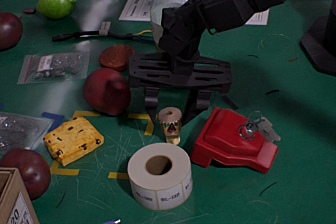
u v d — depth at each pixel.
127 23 1.205
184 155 0.851
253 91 1.007
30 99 1.056
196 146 0.863
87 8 1.265
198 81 0.835
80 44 1.167
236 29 1.148
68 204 0.865
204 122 0.963
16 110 1.038
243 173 0.873
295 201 0.824
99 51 1.143
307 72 1.028
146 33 1.171
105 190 0.877
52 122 1.004
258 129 0.927
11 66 1.137
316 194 0.829
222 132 0.856
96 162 0.922
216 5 0.687
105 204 0.857
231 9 0.678
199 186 0.863
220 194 0.848
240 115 0.885
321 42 1.071
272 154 0.872
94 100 0.973
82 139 0.938
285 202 0.825
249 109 0.974
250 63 1.064
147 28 1.184
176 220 0.822
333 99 0.970
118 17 1.225
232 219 0.813
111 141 0.953
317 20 1.124
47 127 0.995
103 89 0.963
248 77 1.036
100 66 1.106
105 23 1.189
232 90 1.014
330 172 0.856
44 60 1.118
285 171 0.867
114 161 0.920
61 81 1.085
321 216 0.801
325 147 0.893
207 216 0.821
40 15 1.265
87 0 1.290
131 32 1.179
